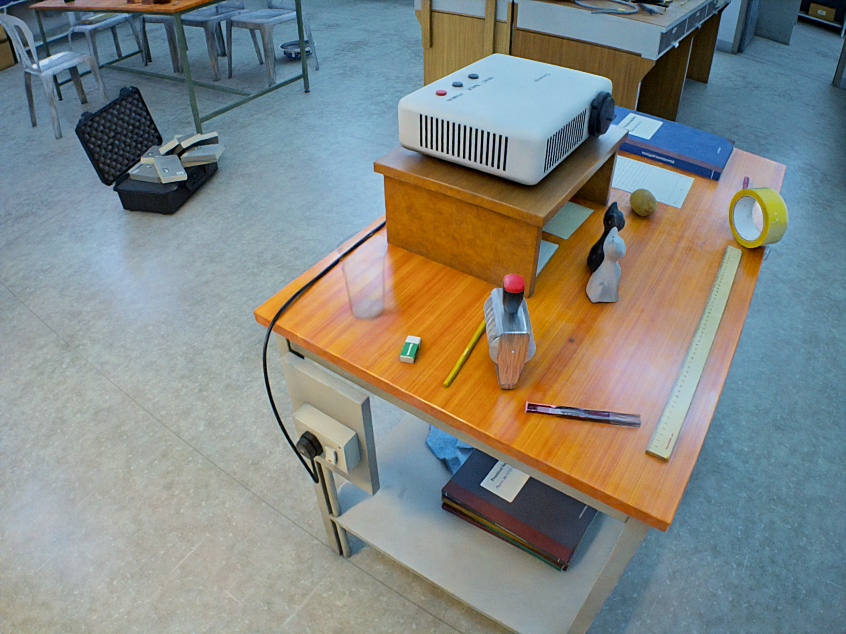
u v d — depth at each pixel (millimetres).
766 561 1283
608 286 835
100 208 2572
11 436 1571
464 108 781
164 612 1211
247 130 3167
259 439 1597
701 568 1287
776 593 1216
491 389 729
